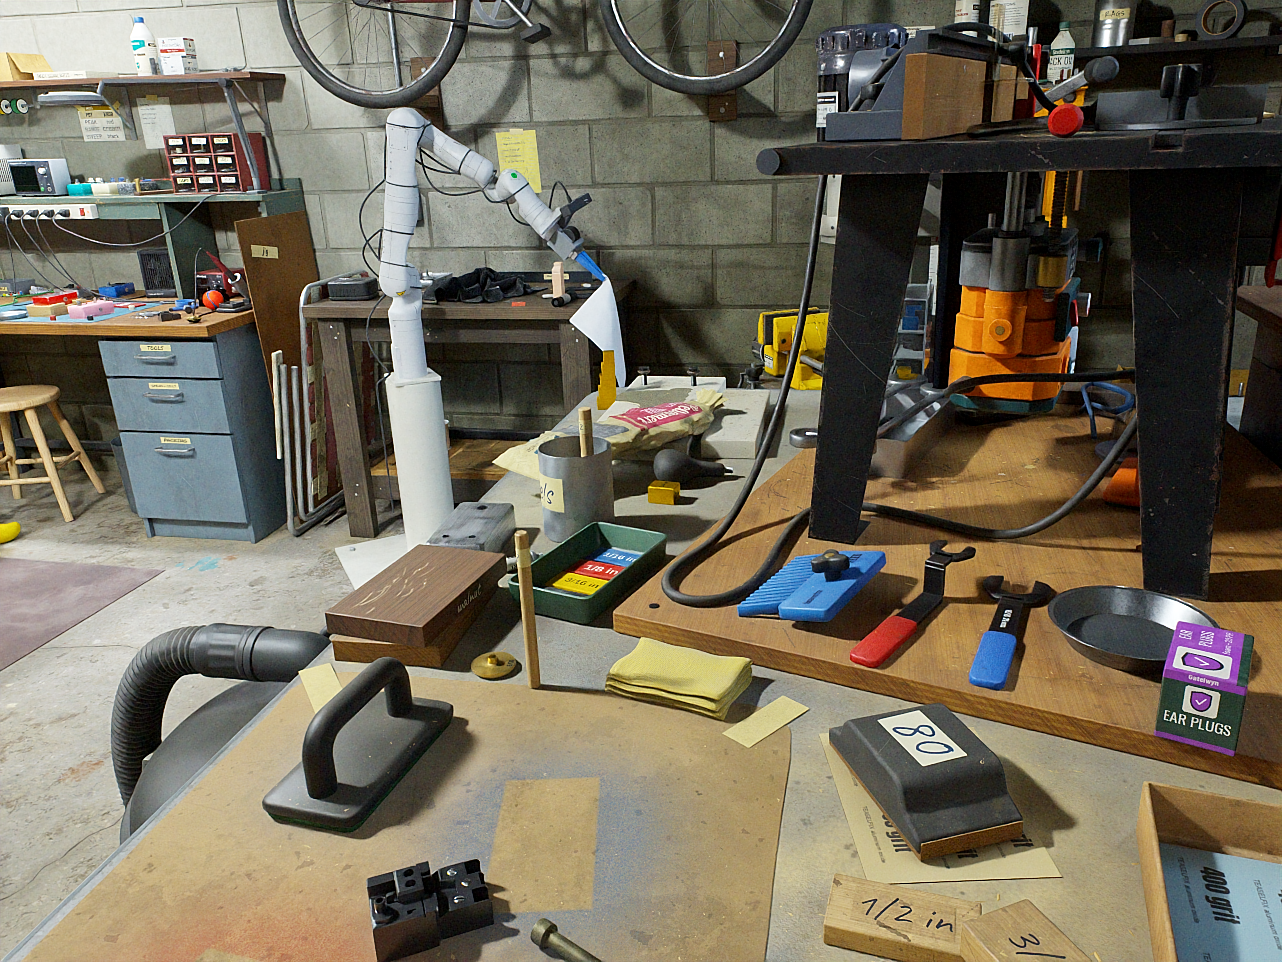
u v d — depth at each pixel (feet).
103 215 11.435
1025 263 3.179
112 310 10.956
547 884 1.803
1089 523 3.099
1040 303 3.249
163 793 3.858
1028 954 1.439
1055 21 9.480
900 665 2.350
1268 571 2.746
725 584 2.791
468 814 1.994
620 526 3.147
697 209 10.786
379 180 11.463
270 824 1.992
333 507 11.951
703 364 11.381
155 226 12.289
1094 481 2.807
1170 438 2.550
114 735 4.420
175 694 8.174
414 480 9.845
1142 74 9.471
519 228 11.290
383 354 12.212
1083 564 2.826
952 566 2.844
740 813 1.965
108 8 11.470
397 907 1.663
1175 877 1.733
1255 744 2.023
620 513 3.494
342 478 10.937
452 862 1.867
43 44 11.795
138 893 1.829
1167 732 2.039
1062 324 3.264
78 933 1.745
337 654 2.586
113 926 1.756
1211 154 2.236
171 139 11.138
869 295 2.829
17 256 12.867
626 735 2.227
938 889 1.761
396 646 2.543
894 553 2.945
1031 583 2.726
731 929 1.688
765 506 3.337
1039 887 1.758
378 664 2.166
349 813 1.945
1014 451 3.769
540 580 2.935
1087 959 1.430
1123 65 9.479
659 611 2.652
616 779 2.080
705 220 10.808
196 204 11.783
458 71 10.845
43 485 13.272
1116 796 1.980
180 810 2.046
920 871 1.800
